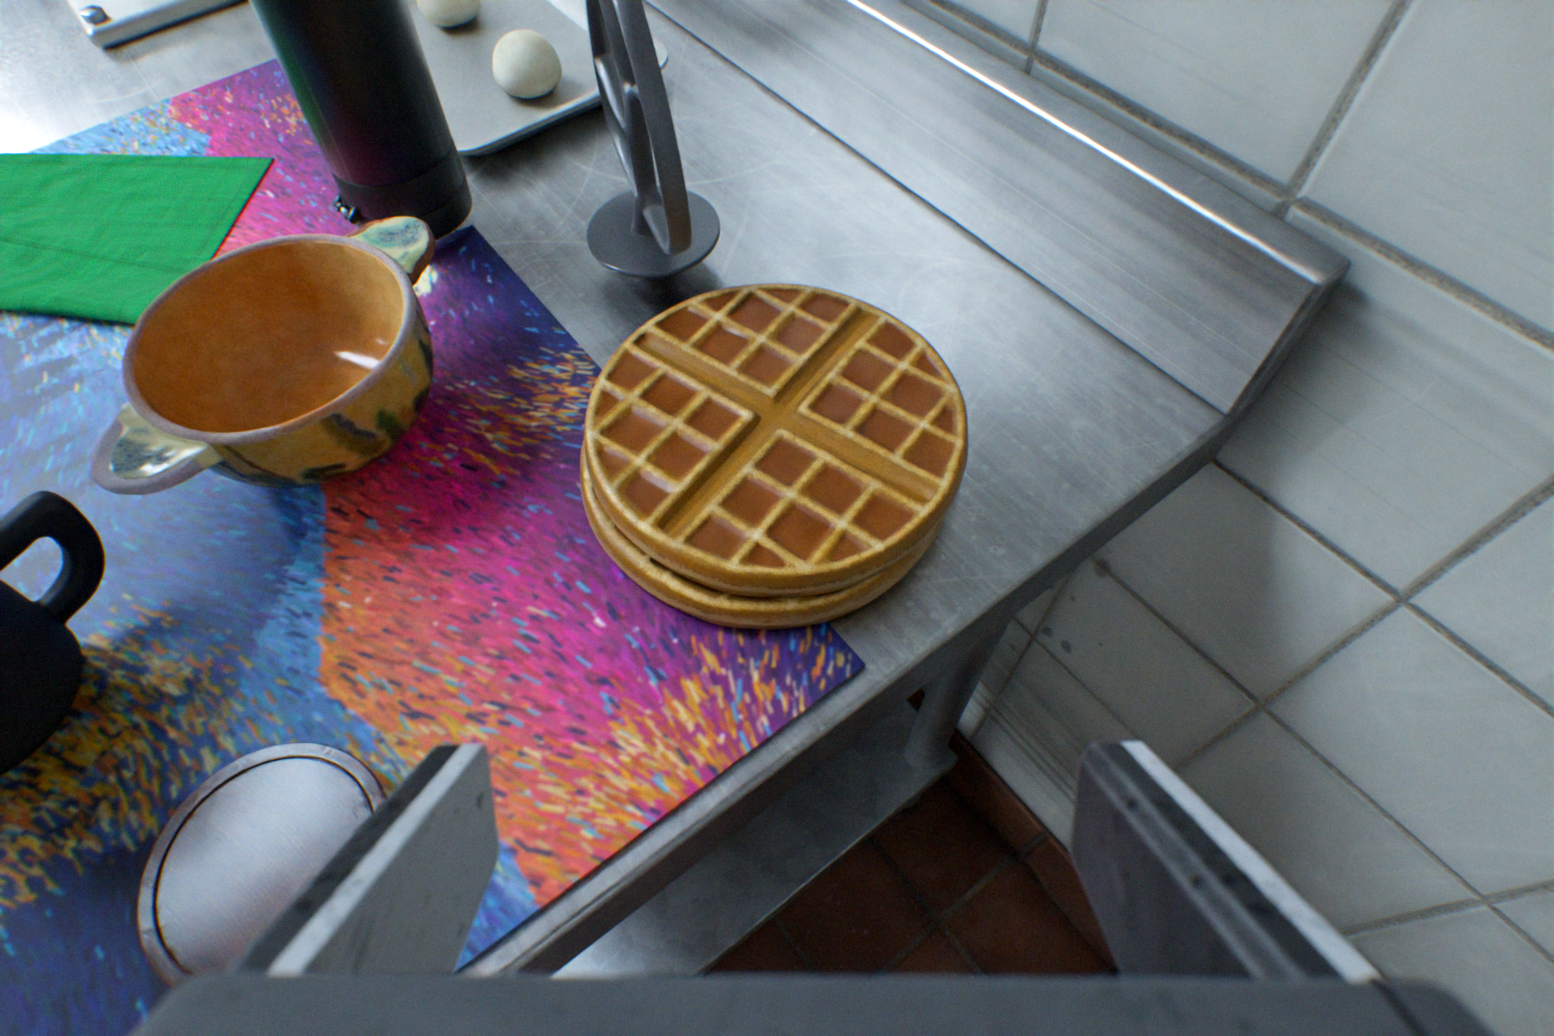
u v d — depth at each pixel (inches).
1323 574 18.25
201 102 23.76
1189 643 23.10
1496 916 19.41
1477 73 11.66
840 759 37.95
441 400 17.53
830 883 42.56
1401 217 13.36
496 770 13.38
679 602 14.24
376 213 18.73
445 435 17.04
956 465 14.44
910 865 42.87
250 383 16.99
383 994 2.36
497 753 13.52
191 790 13.40
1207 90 14.77
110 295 19.04
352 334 17.53
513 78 22.49
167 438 13.91
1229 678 22.53
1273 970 3.01
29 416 17.74
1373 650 18.24
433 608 14.96
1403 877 21.19
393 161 17.78
